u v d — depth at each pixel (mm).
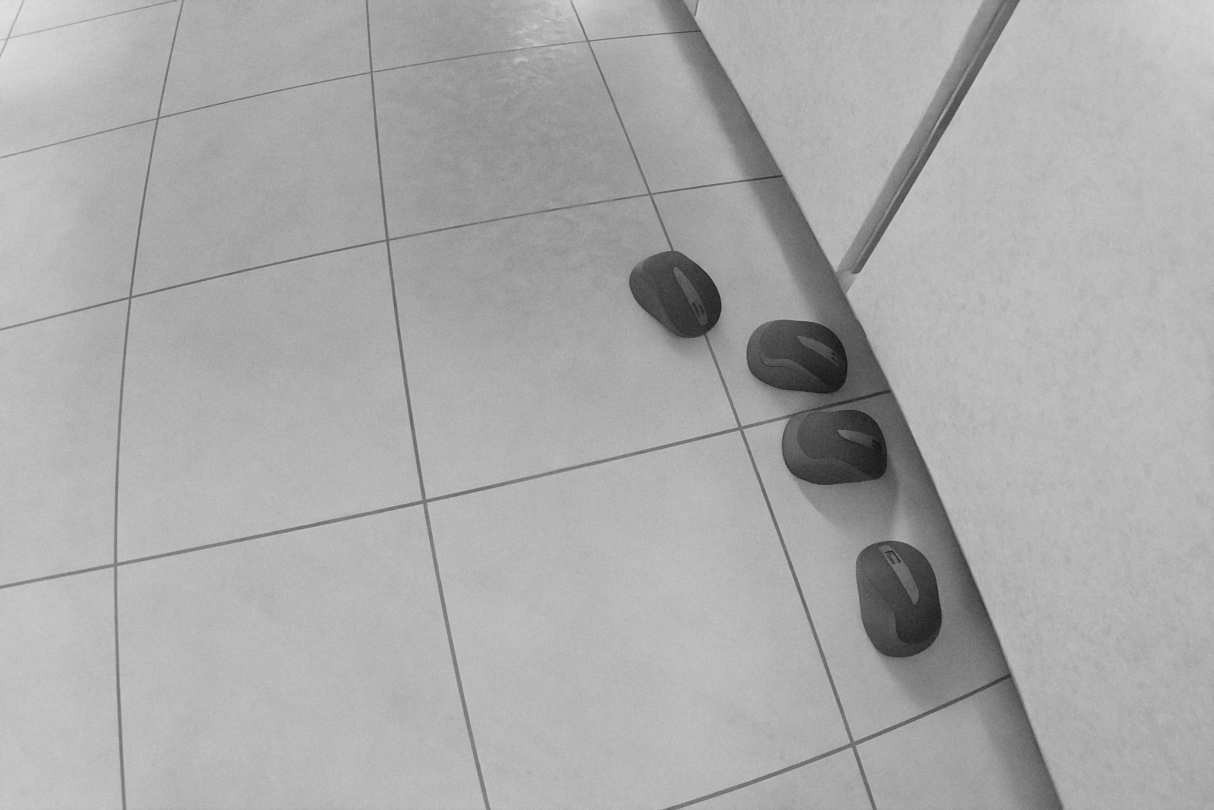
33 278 657
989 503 453
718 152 811
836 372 652
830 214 590
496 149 786
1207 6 233
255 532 558
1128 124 285
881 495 622
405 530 572
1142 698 332
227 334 645
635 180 778
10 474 554
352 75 835
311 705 497
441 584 554
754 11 629
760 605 567
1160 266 287
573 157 788
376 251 705
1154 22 257
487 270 704
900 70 446
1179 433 292
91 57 837
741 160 808
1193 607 295
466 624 541
